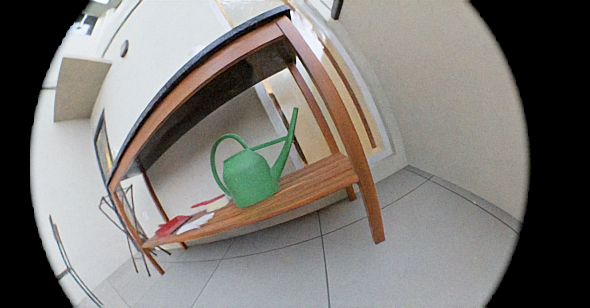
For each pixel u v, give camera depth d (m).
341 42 0.663
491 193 0.129
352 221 0.604
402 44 0.331
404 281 0.223
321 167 0.630
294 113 0.544
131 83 0.885
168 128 0.649
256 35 0.331
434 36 0.168
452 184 0.350
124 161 0.518
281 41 0.444
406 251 0.303
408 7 0.170
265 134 0.819
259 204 0.550
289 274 0.479
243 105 0.801
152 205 1.112
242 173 0.557
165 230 0.794
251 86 0.750
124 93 0.922
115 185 0.590
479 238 0.112
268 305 0.360
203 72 0.374
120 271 0.882
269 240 0.780
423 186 0.486
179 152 0.927
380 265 0.323
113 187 0.604
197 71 0.376
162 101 0.414
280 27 0.313
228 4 0.778
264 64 0.575
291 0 0.729
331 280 0.372
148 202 1.118
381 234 0.397
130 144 0.485
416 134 0.547
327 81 0.334
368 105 0.750
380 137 0.786
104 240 1.024
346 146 0.368
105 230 1.121
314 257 0.514
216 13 0.711
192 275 0.655
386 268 0.300
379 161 0.785
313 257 0.517
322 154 0.988
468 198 0.236
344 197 0.829
